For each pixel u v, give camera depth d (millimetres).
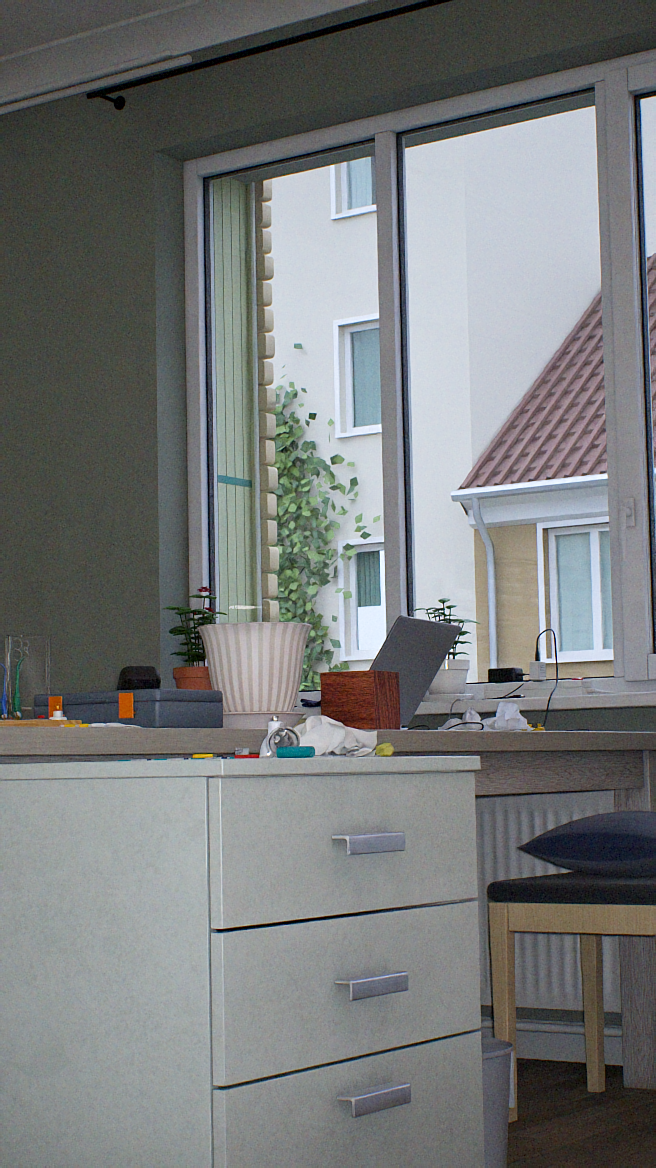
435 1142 2655
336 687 3511
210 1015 2319
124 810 2407
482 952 4690
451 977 2716
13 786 2513
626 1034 4288
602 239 4913
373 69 5182
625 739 4138
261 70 5392
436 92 5155
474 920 2775
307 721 2768
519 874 4646
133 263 5608
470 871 2775
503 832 4678
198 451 5594
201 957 2328
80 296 5714
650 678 4743
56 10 5480
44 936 2468
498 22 4975
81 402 5687
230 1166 2298
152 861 2378
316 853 2478
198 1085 2319
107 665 5571
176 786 2364
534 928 3898
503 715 3852
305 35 5178
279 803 2422
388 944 2595
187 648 5395
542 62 4950
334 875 2507
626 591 4793
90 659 5608
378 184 5303
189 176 5675
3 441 5851
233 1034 2319
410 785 2664
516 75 5040
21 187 5873
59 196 5785
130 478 5565
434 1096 2661
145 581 5511
